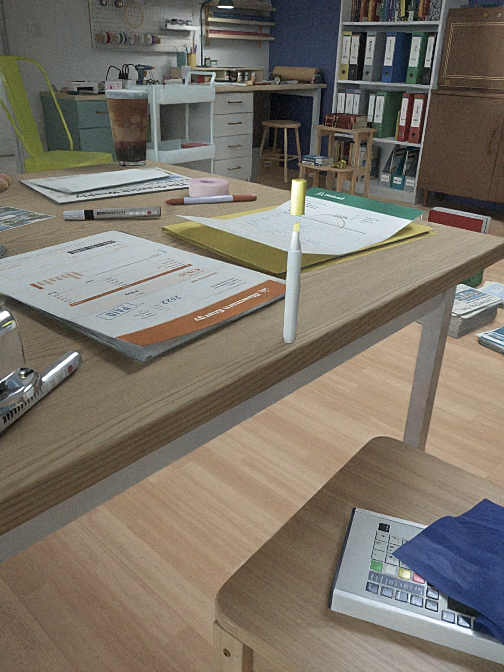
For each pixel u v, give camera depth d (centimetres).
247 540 126.7
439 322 85.2
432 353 87.6
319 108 480.6
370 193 444.7
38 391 40.2
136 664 100.6
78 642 104.0
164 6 412.7
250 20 467.0
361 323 57.0
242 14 462.4
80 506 43.9
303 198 44.7
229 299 56.7
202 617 109.2
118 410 40.2
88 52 386.4
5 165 509.5
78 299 55.6
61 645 103.4
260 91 504.4
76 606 110.6
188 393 42.5
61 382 43.4
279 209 90.2
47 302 54.7
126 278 61.1
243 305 55.5
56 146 376.2
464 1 380.0
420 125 400.8
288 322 49.3
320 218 85.5
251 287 59.8
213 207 93.3
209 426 52.6
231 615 58.8
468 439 162.7
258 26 486.6
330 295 60.6
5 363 37.0
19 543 40.8
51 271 62.3
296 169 524.2
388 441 86.1
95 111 356.6
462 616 56.7
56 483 34.9
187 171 120.3
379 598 58.4
